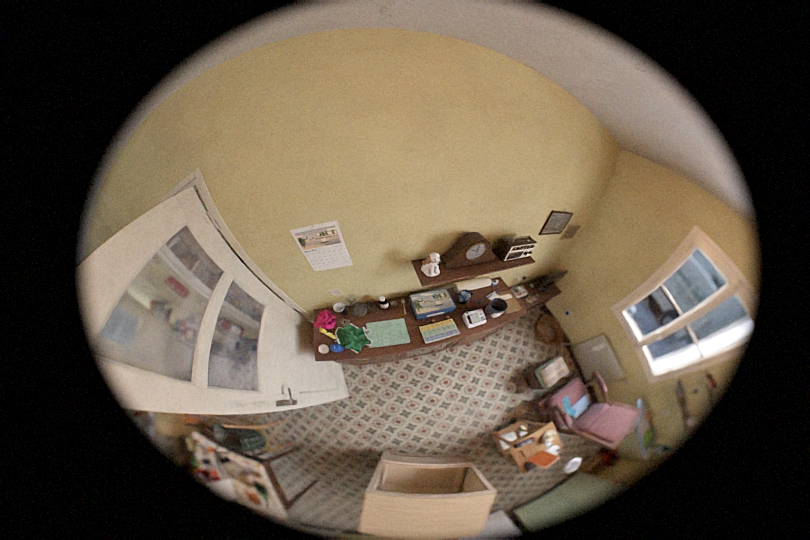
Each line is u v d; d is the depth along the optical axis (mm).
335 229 618
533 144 448
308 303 981
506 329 1787
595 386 755
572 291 1447
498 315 1004
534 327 1748
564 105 214
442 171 532
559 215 883
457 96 265
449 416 991
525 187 657
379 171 480
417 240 795
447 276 814
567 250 1422
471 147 459
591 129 294
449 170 533
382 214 630
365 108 268
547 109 266
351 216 597
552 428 389
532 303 1469
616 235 805
